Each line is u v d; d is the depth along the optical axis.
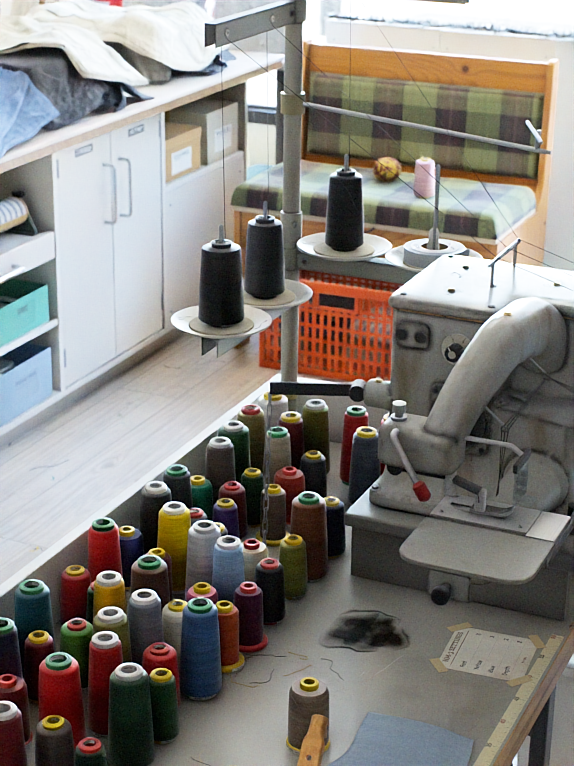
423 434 1.737
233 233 5.173
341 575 2.044
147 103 4.291
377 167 4.755
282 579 1.908
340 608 1.964
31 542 3.704
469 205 4.539
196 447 2.201
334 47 5.025
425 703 1.766
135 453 4.188
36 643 1.733
